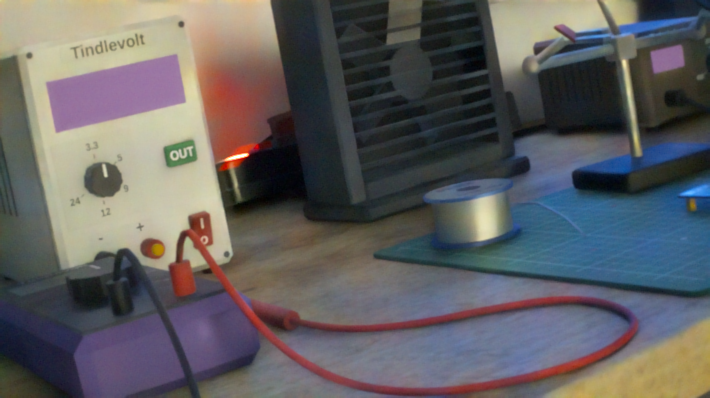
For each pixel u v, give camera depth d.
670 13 1.329
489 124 0.890
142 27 0.687
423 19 0.886
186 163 0.704
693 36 0.772
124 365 0.475
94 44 0.671
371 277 0.635
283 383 0.475
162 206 0.699
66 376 0.488
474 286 0.573
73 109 0.666
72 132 0.667
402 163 0.864
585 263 0.561
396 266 0.650
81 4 0.960
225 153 1.036
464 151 0.865
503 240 0.649
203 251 0.478
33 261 0.725
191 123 0.707
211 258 0.476
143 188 0.692
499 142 0.886
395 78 0.825
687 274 0.504
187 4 1.011
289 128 0.992
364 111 0.828
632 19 1.295
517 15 1.205
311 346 0.523
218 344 0.497
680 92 0.948
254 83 1.048
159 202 0.698
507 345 0.468
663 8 1.323
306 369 0.489
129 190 0.688
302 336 0.542
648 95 0.950
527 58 0.712
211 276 0.719
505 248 0.628
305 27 0.797
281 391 0.465
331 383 0.464
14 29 0.930
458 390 0.420
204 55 1.022
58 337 0.493
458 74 0.878
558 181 0.816
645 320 0.462
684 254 0.539
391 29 0.823
